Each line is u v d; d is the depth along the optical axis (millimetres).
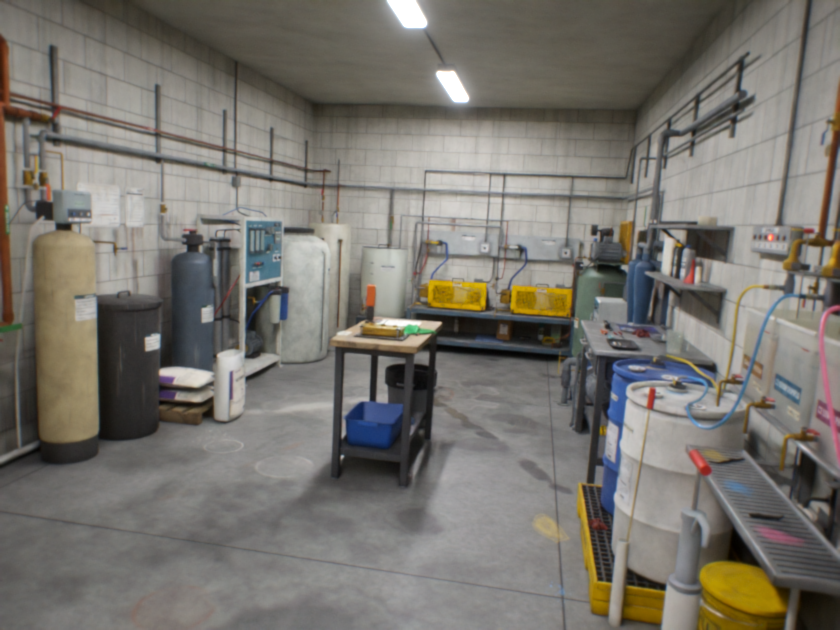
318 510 3435
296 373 6366
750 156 3316
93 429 3960
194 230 5225
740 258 3344
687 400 2700
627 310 5452
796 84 2705
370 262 7868
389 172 8299
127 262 4807
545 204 7986
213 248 5753
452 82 6170
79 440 3885
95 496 3461
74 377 3810
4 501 3348
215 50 5818
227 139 6168
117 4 4469
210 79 5772
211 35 5353
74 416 3842
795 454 2442
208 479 3756
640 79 6096
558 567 2987
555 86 6592
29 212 3845
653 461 2574
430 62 5871
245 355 6362
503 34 4890
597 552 2856
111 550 2929
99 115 4277
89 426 3925
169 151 5230
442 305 7766
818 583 1497
